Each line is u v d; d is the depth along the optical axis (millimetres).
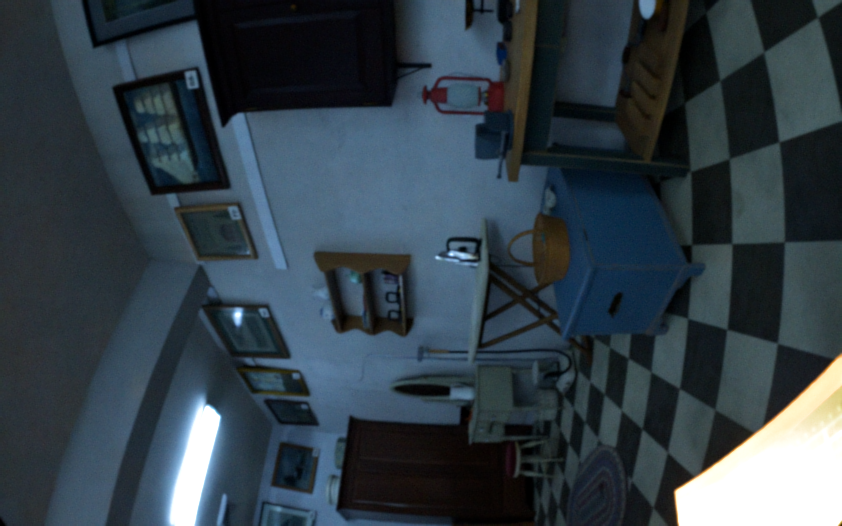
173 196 2535
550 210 2038
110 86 1990
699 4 1349
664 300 1631
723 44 1240
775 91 982
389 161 2321
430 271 2886
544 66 1410
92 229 2314
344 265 2728
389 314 3086
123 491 1806
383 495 3957
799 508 178
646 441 1817
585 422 2788
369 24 1582
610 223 1669
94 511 1592
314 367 3881
